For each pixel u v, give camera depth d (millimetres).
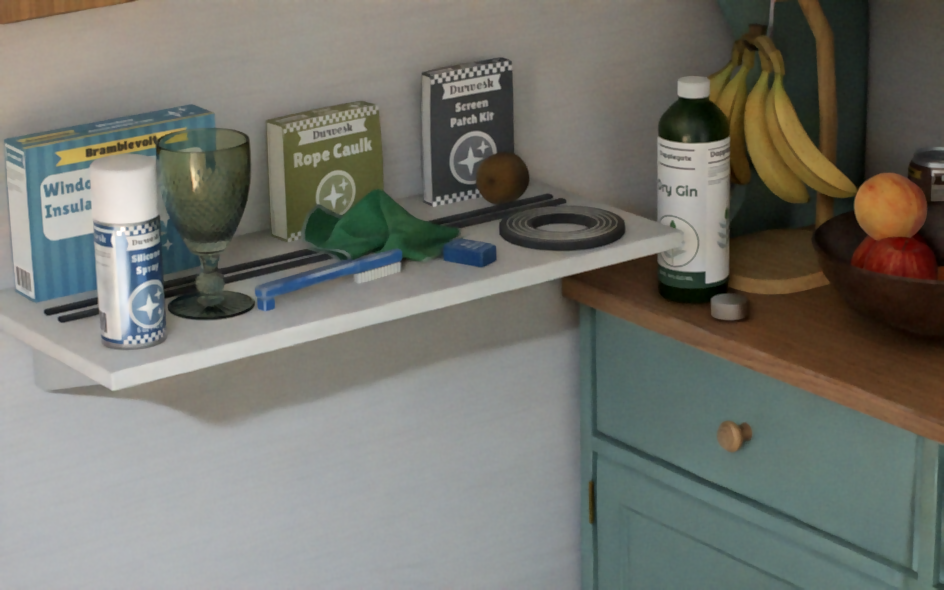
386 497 2973
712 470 2909
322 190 2758
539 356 3052
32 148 2541
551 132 2981
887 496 2697
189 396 2788
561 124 2987
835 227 2885
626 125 3042
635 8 3007
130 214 2417
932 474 2637
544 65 2952
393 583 3010
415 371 2953
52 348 2485
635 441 3006
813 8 2948
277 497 2886
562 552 3148
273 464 2872
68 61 2607
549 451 3096
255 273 2642
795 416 2783
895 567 2715
